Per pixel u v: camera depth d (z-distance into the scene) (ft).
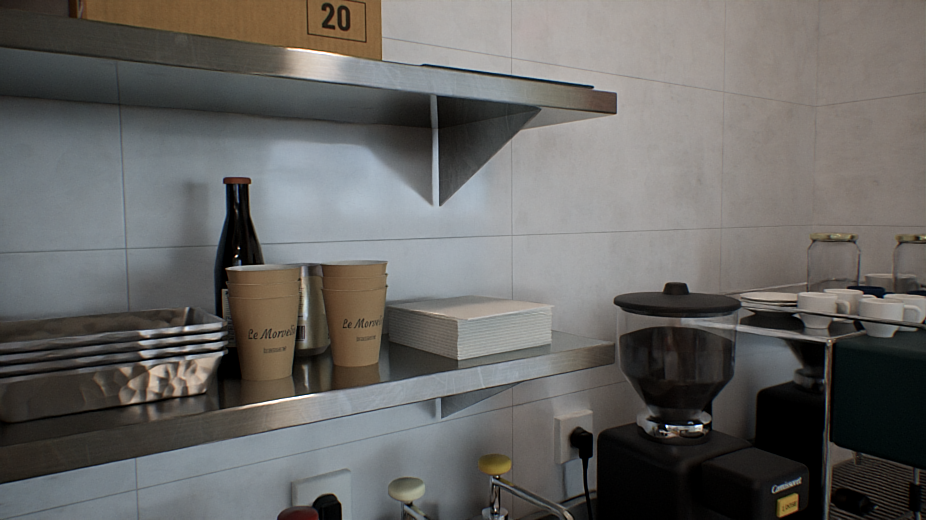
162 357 2.098
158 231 2.724
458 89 2.465
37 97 2.404
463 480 3.686
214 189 2.841
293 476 3.117
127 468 2.708
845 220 5.421
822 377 3.454
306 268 2.764
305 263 2.928
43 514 2.548
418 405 3.490
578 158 4.048
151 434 1.926
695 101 4.660
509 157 3.744
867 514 3.742
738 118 4.960
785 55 5.270
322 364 2.637
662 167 4.498
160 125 2.706
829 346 3.424
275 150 2.982
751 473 2.850
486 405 3.749
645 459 3.160
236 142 2.882
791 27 5.297
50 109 2.488
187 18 2.001
